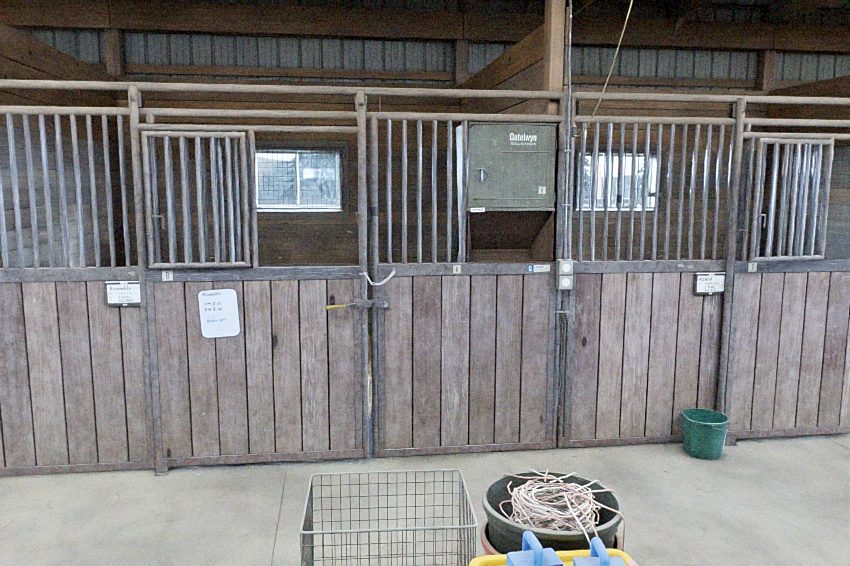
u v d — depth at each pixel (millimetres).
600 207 8003
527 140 4246
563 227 4337
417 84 7565
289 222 7593
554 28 4226
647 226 8162
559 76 4273
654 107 7963
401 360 4344
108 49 7128
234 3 7196
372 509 3719
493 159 4234
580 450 4544
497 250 4589
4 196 4687
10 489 3942
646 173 4388
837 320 4650
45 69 5401
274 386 4196
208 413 4164
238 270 4060
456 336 4370
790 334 4619
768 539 3422
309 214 7596
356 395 4267
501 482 2850
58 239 5598
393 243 7781
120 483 4025
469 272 4314
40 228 5256
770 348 4613
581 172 4334
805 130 7503
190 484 4016
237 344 4129
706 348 4616
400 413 4393
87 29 7201
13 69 4852
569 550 2441
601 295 4465
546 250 4434
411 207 7750
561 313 4431
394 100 7556
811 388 4698
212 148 3904
